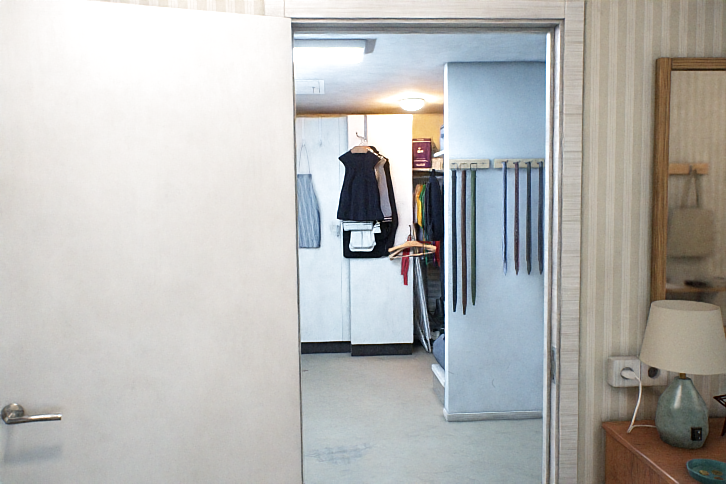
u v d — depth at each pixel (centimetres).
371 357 542.9
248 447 159.9
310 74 399.2
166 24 145.9
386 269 538.6
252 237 156.4
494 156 374.5
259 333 158.8
